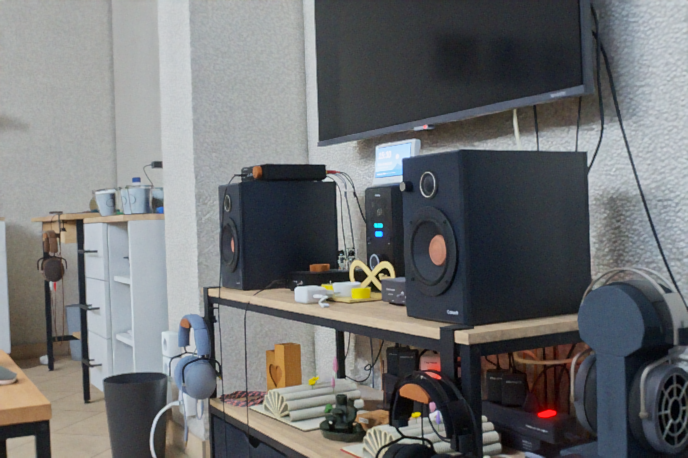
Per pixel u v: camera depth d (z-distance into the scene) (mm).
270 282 1947
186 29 2321
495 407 1559
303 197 1987
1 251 3879
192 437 2374
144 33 4009
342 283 1678
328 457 1512
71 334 4228
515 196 1221
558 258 1262
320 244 2007
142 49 4049
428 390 1098
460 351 1136
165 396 2397
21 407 1081
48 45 4424
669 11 1314
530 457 1077
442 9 1655
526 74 1444
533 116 1608
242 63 2378
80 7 4506
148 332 2585
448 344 1144
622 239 1421
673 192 1323
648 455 996
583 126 1492
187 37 2315
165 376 2454
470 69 1583
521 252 1226
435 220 1218
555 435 1422
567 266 1271
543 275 1247
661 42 1331
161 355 2605
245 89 2382
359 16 1946
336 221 2027
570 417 1443
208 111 2328
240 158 2374
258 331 2398
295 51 2460
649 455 997
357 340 2256
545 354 1602
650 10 1348
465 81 1598
